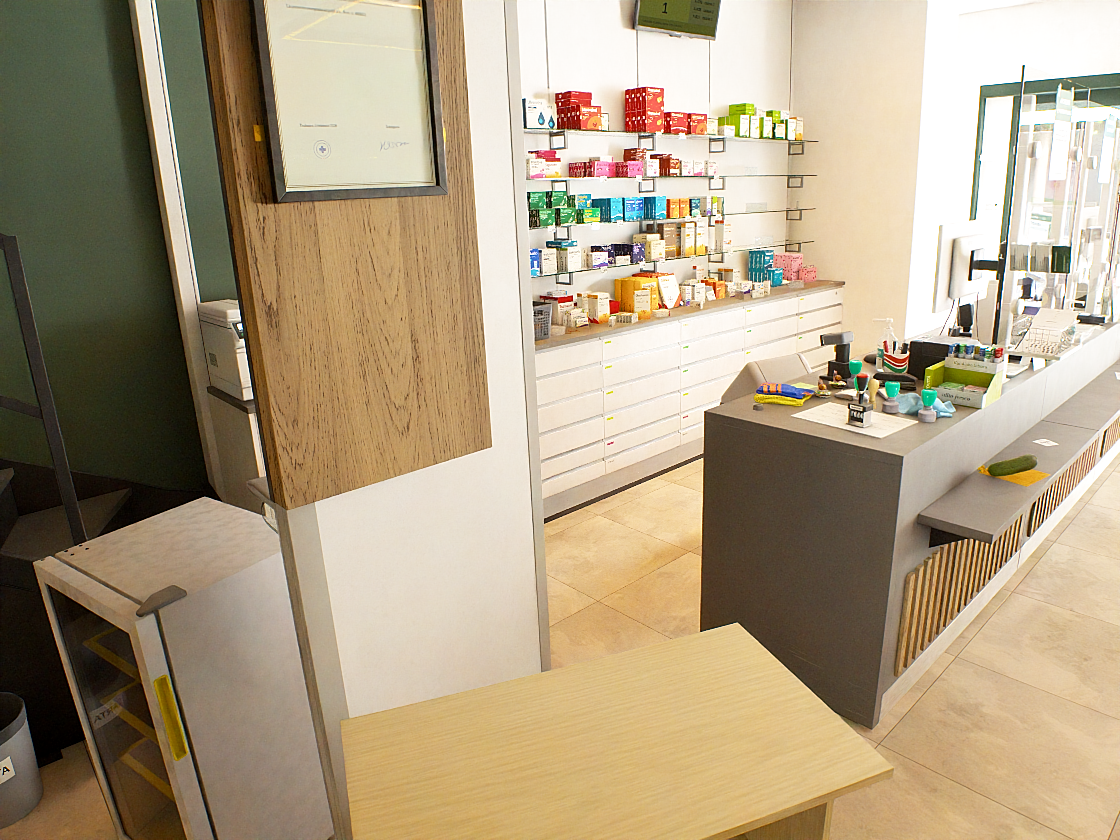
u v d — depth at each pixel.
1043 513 3.016
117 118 2.628
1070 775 1.953
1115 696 2.247
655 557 3.338
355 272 1.178
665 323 4.073
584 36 3.891
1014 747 2.075
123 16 2.572
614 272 4.379
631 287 4.216
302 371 1.150
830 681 2.170
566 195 3.824
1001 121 5.883
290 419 1.151
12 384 2.564
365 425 1.243
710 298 4.605
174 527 1.792
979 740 2.115
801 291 4.928
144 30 2.557
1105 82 5.215
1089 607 2.744
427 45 1.170
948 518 1.960
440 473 1.443
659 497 3.995
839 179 5.177
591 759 1.149
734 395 3.394
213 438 3.013
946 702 2.288
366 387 1.231
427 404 1.319
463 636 1.562
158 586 1.506
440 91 1.217
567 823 1.028
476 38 1.312
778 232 5.471
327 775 1.431
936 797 1.922
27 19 2.379
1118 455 4.257
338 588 1.336
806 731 1.183
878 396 2.382
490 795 1.084
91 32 2.515
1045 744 2.075
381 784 1.112
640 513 3.806
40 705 2.161
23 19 2.371
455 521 1.490
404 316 1.254
